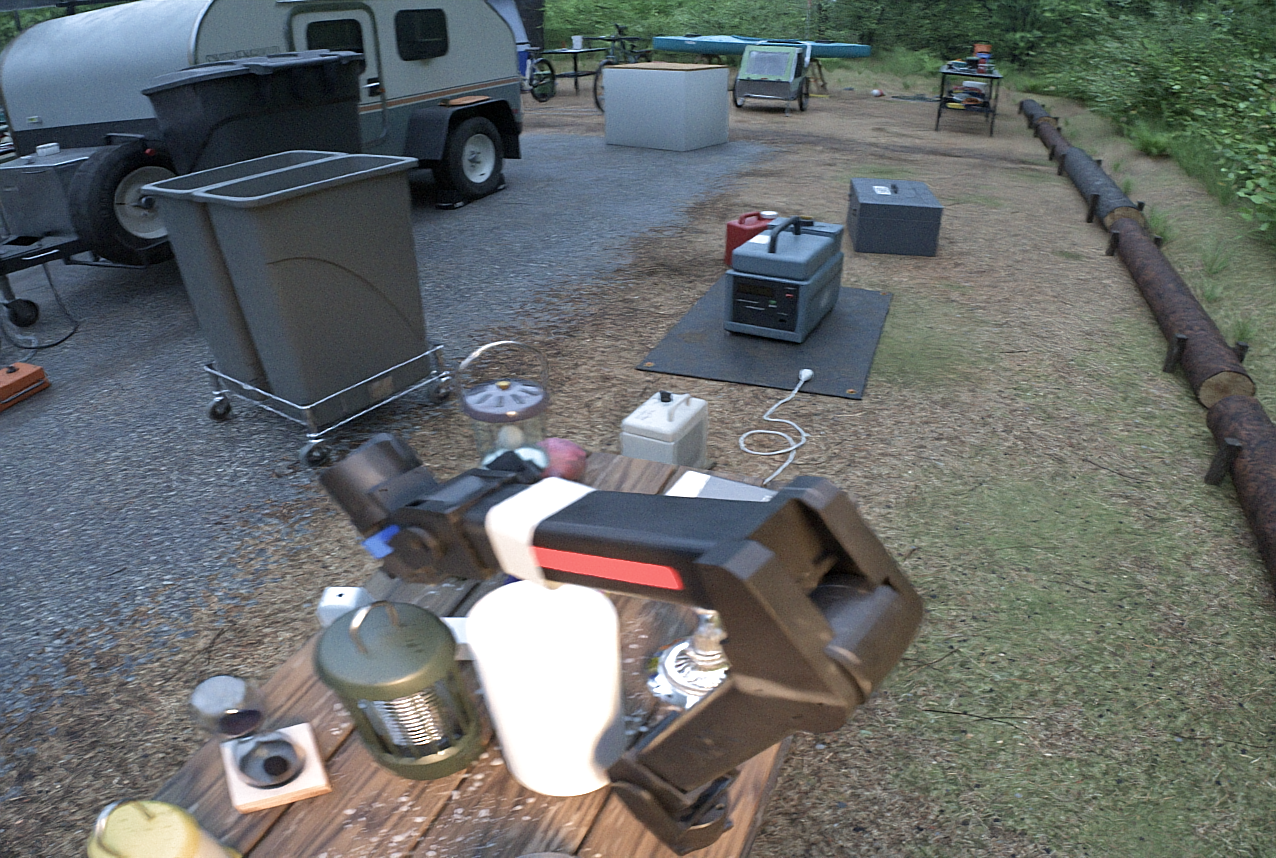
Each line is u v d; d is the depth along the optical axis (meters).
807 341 2.789
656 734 0.533
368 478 0.539
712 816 0.552
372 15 3.669
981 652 1.475
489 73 4.842
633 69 5.995
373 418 2.344
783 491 0.372
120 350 2.846
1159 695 1.334
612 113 6.335
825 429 2.263
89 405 2.438
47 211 2.989
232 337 2.073
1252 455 1.843
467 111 4.742
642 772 0.509
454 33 4.370
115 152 2.656
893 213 3.611
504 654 0.511
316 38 4.297
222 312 2.023
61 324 3.129
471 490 0.501
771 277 2.630
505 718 0.557
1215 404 2.133
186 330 3.006
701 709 0.428
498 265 3.606
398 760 0.614
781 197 4.754
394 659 0.558
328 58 2.439
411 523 0.495
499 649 0.515
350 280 1.966
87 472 2.068
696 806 0.557
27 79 3.137
